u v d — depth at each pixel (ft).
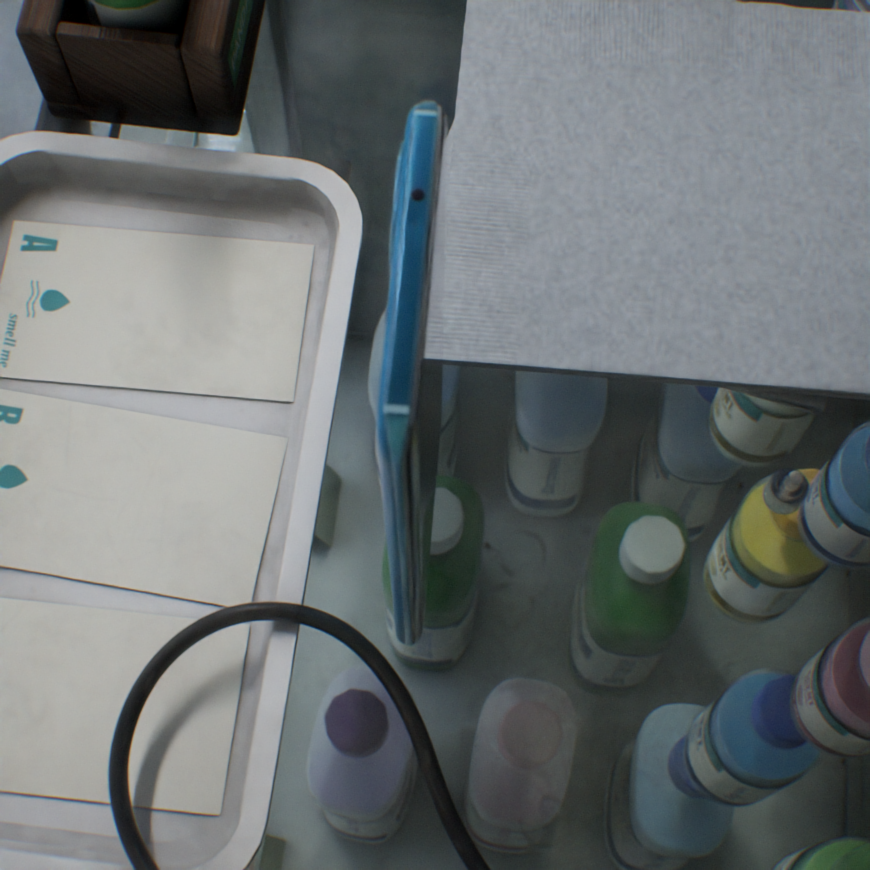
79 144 1.412
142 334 1.388
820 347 1.361
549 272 1.387
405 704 1.248
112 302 1.399
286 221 1.431
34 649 1.281
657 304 1.376
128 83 1.412
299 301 1.399
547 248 1.396
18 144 1.412
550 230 1.402
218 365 1.376
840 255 1.393
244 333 1.388
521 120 1.444
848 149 1.432
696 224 1.405
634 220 1.406
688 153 1.431
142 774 1.243
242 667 1.275
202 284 1.406
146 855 1.161
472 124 1.442
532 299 1.376
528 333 1.366
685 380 1.353
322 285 1.401
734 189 1.418
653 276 1.386
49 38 1.359
